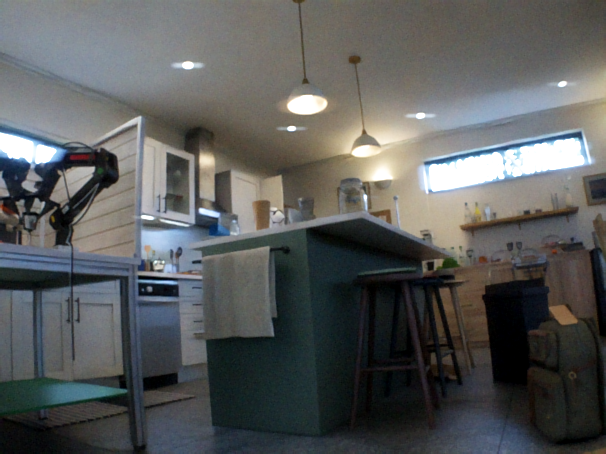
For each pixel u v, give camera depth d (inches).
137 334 65.44
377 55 137.72
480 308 172.02
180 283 140.71
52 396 58.60
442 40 129.42
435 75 151.75
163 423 79.87
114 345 113.35
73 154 59.08
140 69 132.79
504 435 56.15
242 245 79.13
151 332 125.65
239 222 191.77
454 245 197.74
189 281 144.67
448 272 119.61
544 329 55.84
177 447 63.52
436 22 119.96
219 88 151.81
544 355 52.33
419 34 126.15
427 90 163.27
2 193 80.66
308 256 72.57
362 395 84.04
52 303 98.79
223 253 81.10
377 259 102.48
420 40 129.43
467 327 173.64
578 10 111.23
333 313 77.73
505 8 112.38
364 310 74.30
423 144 210.56
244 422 74.59
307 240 73.07
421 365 68.33
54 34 107.55
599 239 61.70
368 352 82.15
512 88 161.73
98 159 57.30
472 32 124.81
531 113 183.92
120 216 72.47
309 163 239.03
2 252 48.31
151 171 148.86
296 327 71.75
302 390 69.80
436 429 64.43
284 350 72.34
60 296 100.87
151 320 126.48
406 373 111.20
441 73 150.34
